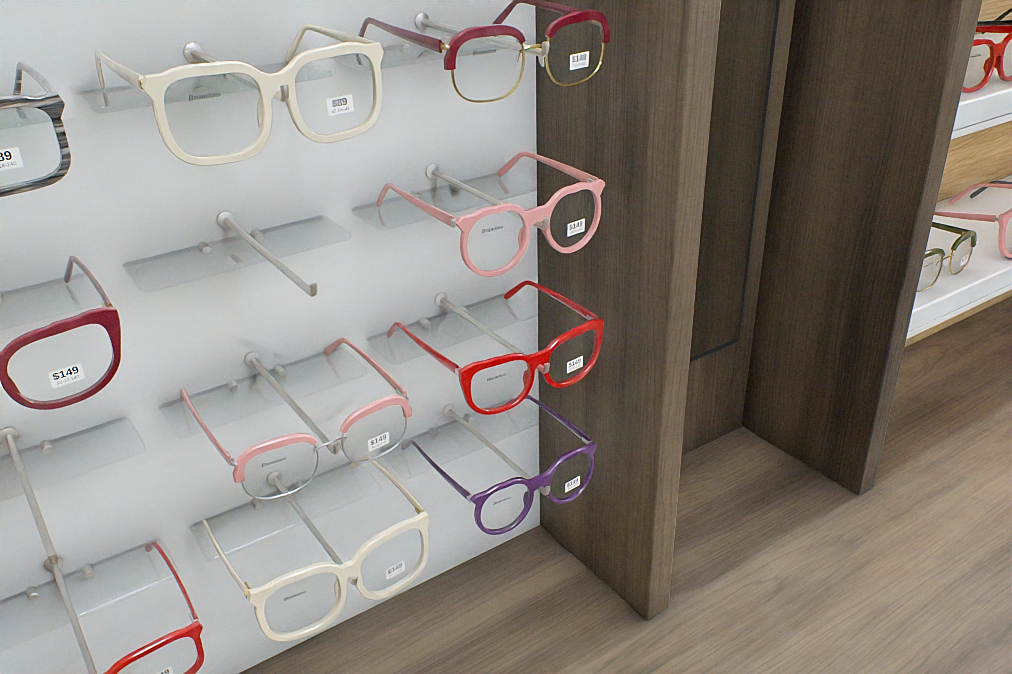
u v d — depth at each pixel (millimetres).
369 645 876
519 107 782
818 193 973
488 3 725
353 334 776
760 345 1112
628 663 850
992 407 1209
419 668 851
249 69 487
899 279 922
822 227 982
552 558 975
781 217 1025
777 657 852
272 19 633
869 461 1034
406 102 718
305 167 690
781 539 993
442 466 899
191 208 652
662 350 746
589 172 757
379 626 897
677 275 714
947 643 863
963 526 1006
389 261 767
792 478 1086
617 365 806
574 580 946
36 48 559
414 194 747
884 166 899
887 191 904
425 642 878
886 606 905
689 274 722
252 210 679
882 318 953
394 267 773
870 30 869
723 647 864
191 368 701
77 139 592
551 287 857
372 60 529
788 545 985
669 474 816
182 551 763
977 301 1040
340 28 664
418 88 719
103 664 762
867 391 998
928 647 859
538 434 962
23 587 694
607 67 700
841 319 998
